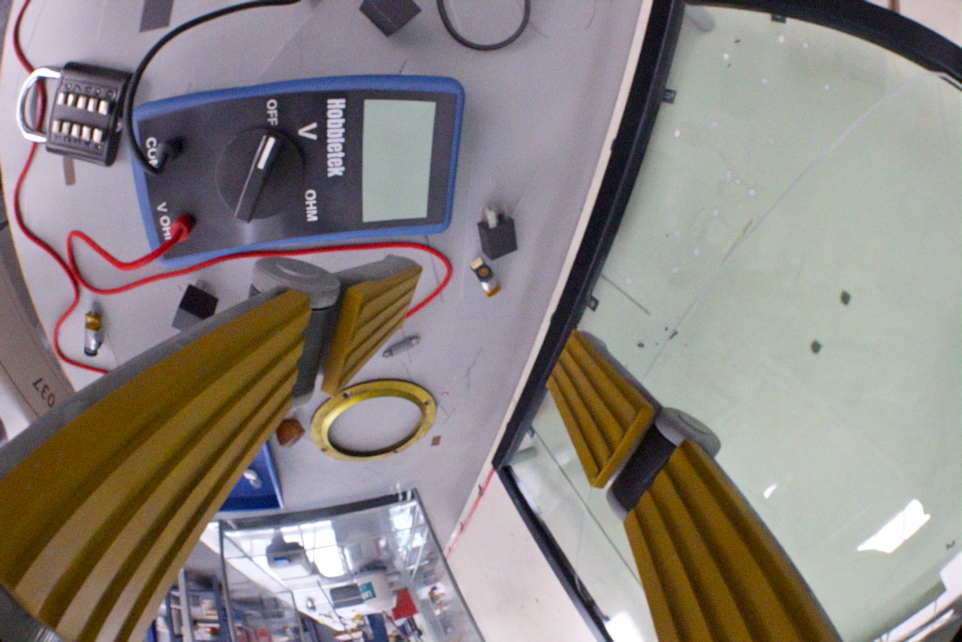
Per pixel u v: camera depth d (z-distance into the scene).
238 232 0.135
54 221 0.088
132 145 0.066
